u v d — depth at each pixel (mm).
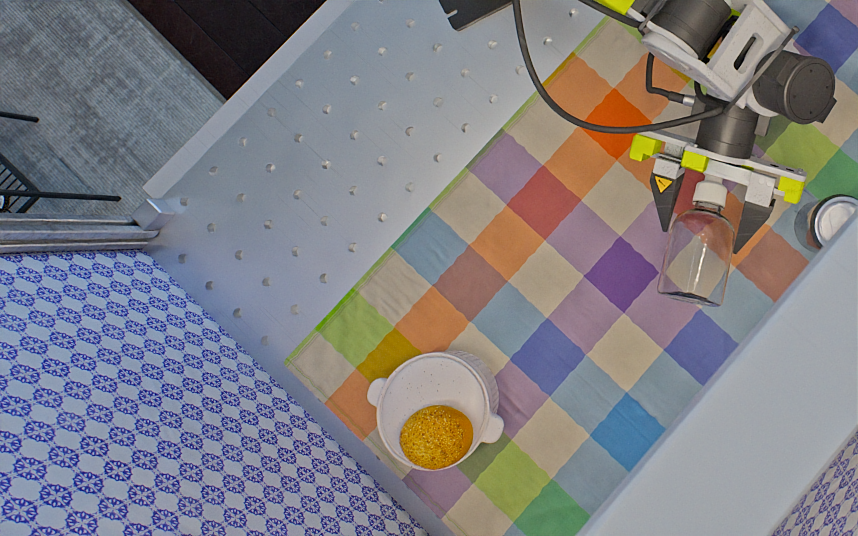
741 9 638
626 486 191
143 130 1770
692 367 903
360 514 818
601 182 934
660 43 603
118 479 627
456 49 959
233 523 678
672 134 706
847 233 198
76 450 620
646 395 899
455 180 936
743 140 667
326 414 899
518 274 920
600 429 894
